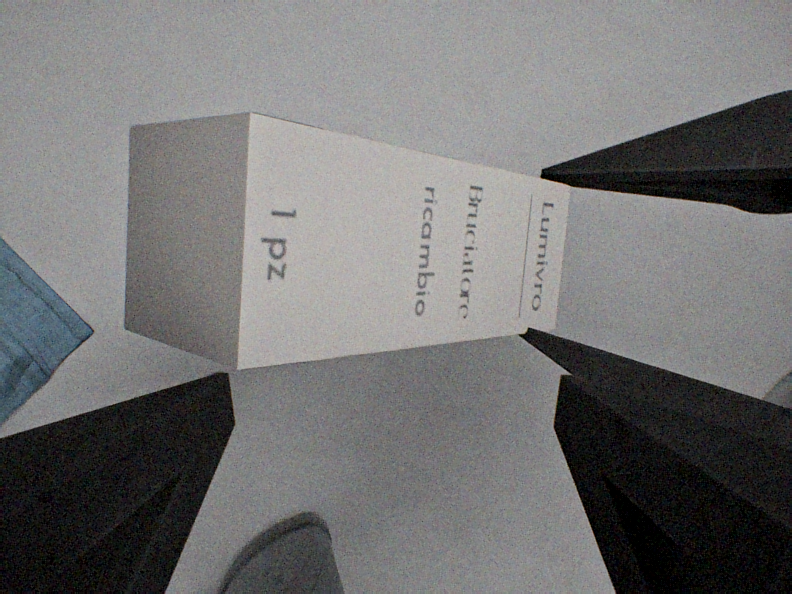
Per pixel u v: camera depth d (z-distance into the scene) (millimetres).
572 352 164
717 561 57
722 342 454
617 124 440
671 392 151
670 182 174
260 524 394
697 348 450
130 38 381
